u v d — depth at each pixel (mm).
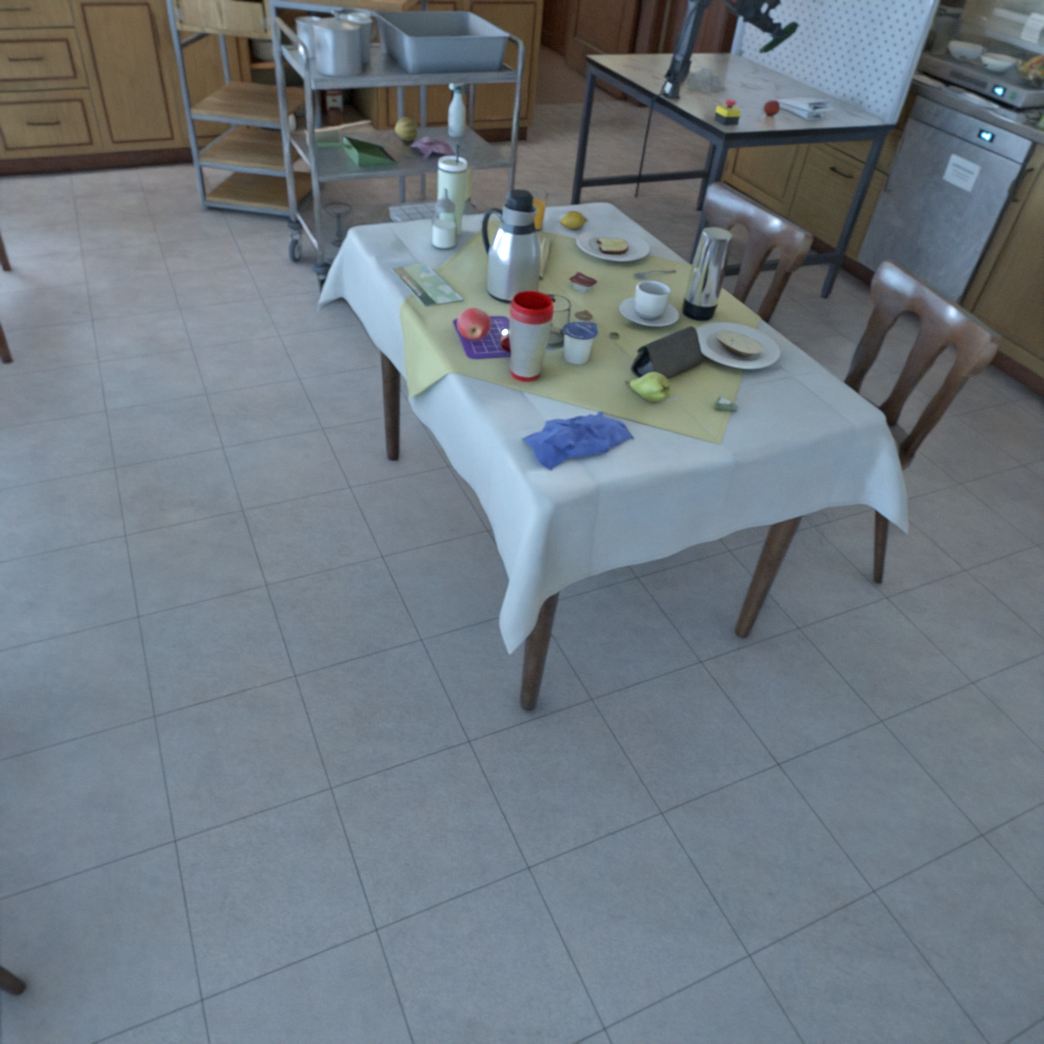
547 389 1701
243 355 3103
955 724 2076
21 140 4084
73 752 1828
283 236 3912
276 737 1899
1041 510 2773
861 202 3567
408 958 1564
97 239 3742
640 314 1947
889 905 1713
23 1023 1429
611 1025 1504
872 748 2003
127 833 1701
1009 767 1992
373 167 3205
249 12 3461
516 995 1530
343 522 2458
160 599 2179
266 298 3446
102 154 4333
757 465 1616
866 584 2435
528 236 1877
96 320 3211
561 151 5159
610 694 2064
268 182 4235
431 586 2292
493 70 3151
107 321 3212
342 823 1756
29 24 3807
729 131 3071
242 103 3866
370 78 2944
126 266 3566
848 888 1734
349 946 1572
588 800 1842
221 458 2637
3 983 1427
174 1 3471
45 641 2048
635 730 1990
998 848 1828
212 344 3144
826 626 2296
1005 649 2283
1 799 1732
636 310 1942
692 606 2313
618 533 1566
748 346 1838
